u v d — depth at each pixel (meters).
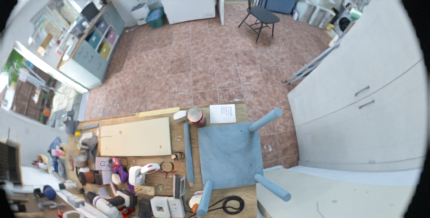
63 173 0.529
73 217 0.181
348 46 0.425
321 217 0.217
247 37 1.855
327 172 0.680
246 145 0.524
